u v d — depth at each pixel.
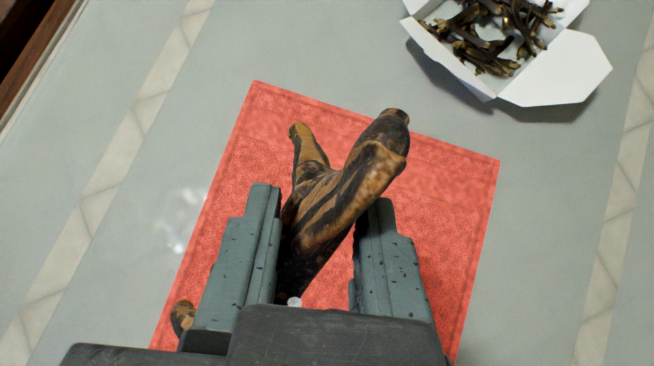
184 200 0.490
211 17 0.547
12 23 0.604
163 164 0.498
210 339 0.093
